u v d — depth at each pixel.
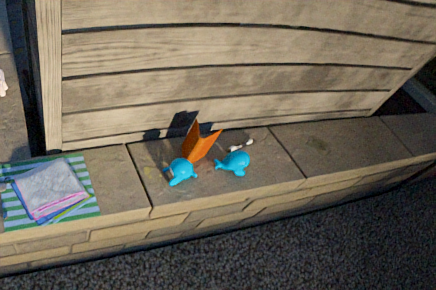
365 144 0.850
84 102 0.670
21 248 0.858
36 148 1.561
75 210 0.708
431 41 0.612
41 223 0.684
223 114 0.804
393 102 1.209
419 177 1.173
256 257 1.102
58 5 0.454
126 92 0.665
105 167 0.784
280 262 1.087
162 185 0.751
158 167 0.784
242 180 0.759
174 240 1.138
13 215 0.701
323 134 0.869
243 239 1.147
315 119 0.912
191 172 0.714
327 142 0.848
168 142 0.837
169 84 0.664
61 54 0.545
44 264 1.056
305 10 0.513
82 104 0.675
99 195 0.734
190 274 1.071
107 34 0.520
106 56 0.565
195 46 0.575
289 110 0.839
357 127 0.898
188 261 1.100
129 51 0.563
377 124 0.915
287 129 0.877
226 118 0.824
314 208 1.206
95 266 1.096
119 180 0.760
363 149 0.836
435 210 1.207
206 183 0.754
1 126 0.877
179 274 1.072
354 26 0.555
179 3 0.482
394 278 1.017
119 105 0.700
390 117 0.945
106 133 0.789
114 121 0.750
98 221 0.717
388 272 1.034
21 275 1.078
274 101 0.786
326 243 1.126
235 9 0.504
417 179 1.201
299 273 1.058
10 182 0.754
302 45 0.603
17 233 0.684
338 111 0.899
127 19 0.498
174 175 0.725
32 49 0.896
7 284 1.060
